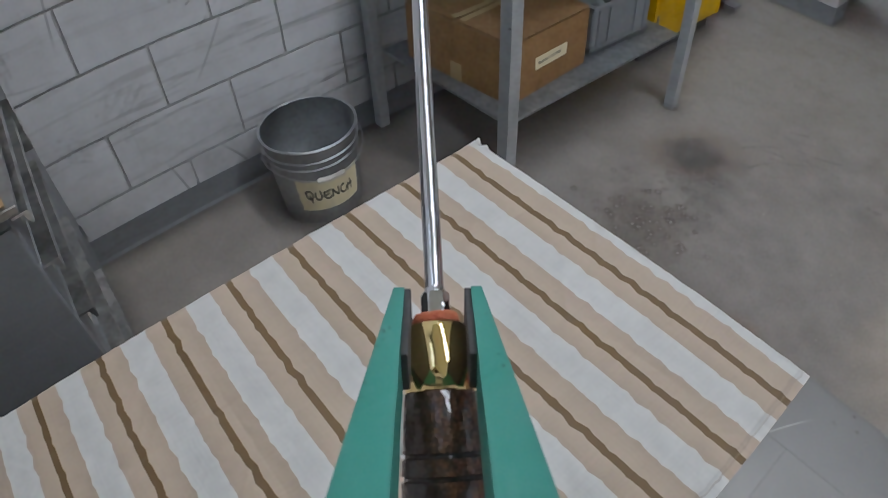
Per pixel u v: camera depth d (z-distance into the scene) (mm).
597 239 580
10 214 572
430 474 157
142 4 1422
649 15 2285
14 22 1220
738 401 455
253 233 1836
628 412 456
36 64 1315
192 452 444
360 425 129
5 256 606
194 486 424
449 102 2282
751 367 475
